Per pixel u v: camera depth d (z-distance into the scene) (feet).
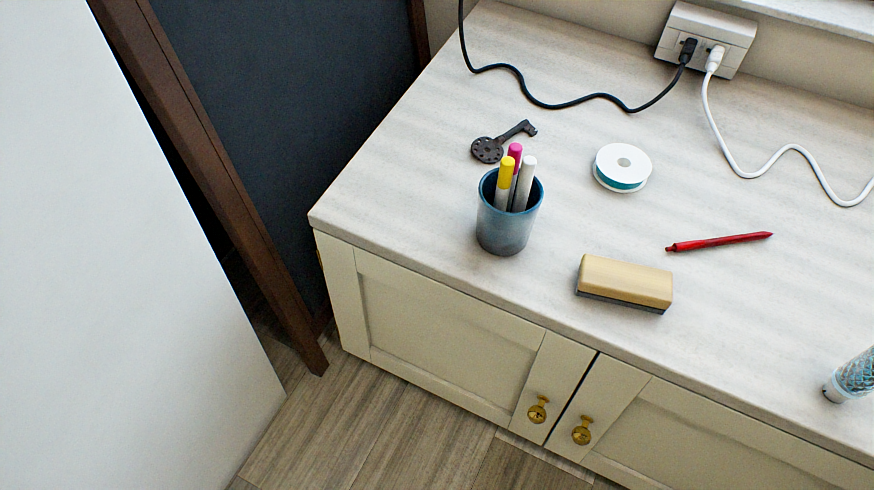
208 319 2.314
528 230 2.114
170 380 2.233
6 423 1.590
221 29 2.077
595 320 2.065
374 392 3.419
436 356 2.862
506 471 3.169
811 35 2.656
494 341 2.457
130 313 1.881
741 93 2.823
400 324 2.774
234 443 2.975
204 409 2.559
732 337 2.036
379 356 3.156
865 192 2.427
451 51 2.973
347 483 3.115
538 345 2.256
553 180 2.459
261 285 2.744
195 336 2.276
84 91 1.423
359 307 2.781
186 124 2.014
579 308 2.093
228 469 3.029
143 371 2.058
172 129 1.998
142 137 1.646
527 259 2.215
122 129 1.572
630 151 2.483
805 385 1.936
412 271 2.282
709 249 2.261
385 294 2.604
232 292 2.403
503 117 2.686
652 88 2.831
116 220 1.675
